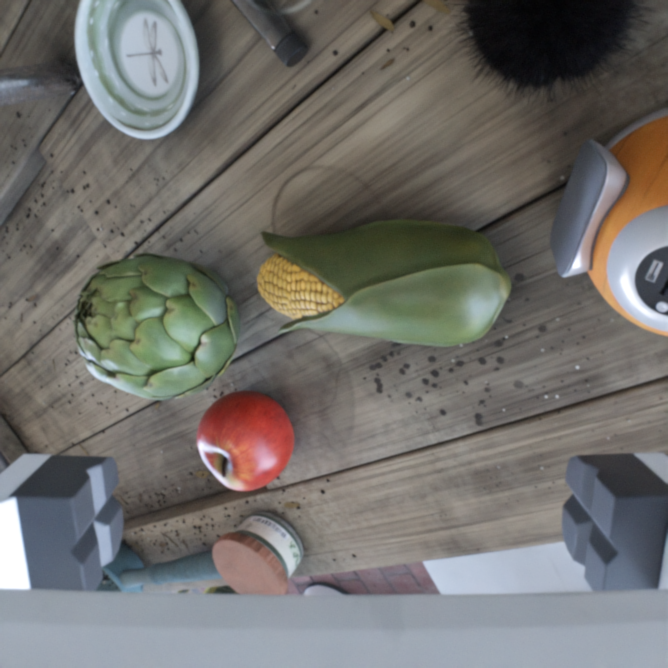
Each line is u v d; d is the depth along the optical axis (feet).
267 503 1.645
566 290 0.987
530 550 1.957
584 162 0.786
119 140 1.337
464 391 1.171
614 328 0.974
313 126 1.086
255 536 1.572
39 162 1.596
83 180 1.453
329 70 1.026
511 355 1.088
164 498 2.103
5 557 0.267
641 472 0.293
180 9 1.028
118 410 2.003
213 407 1.354
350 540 1.539
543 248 0.976
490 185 0.975
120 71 1.211
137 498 2.199
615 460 0.307
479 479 1.246
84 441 2.218
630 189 0.708
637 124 0.794
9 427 2.469
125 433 2.044
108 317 1.118
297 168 1.140
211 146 1.218
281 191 1.181
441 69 0.933
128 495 2.226
